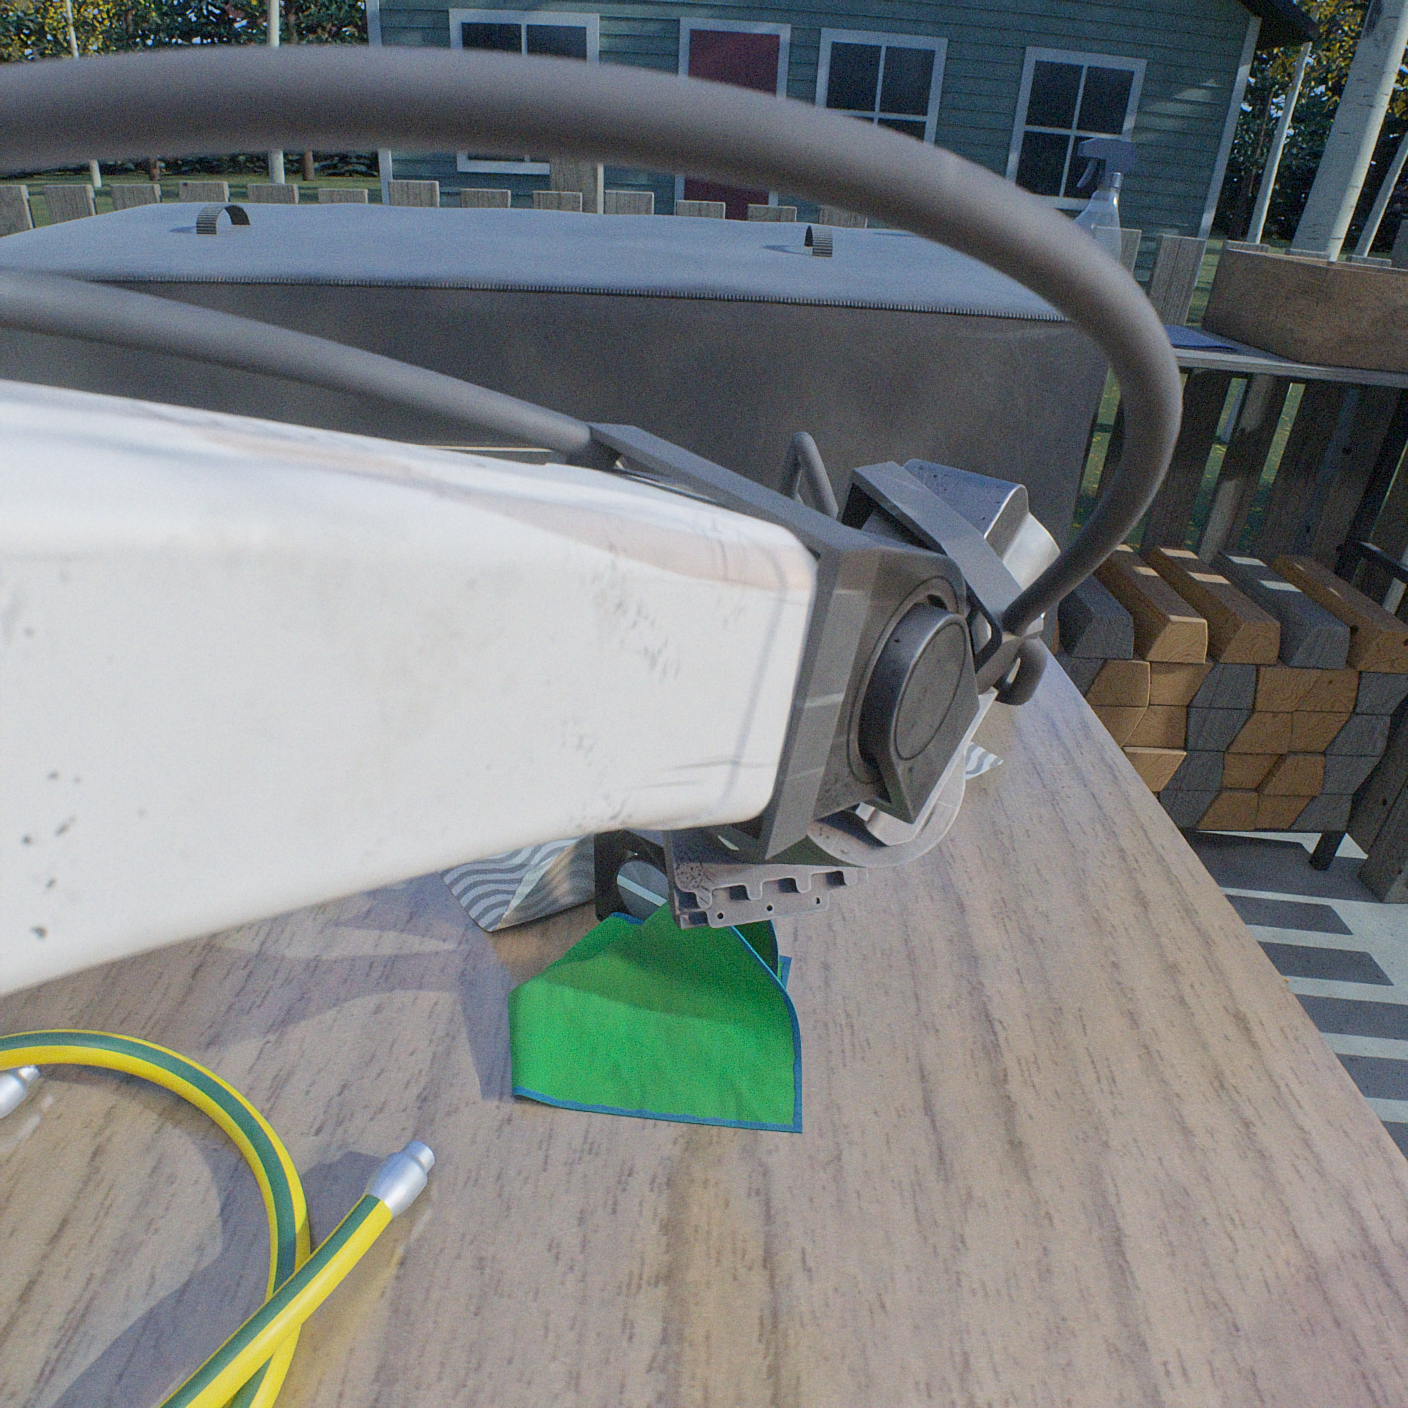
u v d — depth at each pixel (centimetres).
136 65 6.2
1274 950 170.2
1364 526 180.9
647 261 98.5
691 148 7.1
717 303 87.0
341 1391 32.8
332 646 9.5
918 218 8.0
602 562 12.3
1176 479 187.3
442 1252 37.7
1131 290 9.6
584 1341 35.0
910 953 54.2
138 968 49.7
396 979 50.4
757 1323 35.9
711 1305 36.5
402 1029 47.5
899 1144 43.3
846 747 18.8
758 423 93.7
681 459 17.5
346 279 85.3
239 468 8.6
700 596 14.0
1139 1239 39.5
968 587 23.9
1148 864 62.4
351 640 9.6
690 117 6.9
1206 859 193.2
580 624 12.4
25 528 6.8
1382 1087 143.3
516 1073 44.5
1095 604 160.0
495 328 87.7
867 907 57.5
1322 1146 43.7
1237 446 183.8
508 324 87.5
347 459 10.3
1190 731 168.8
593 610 12.5
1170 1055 48.4
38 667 7.2
